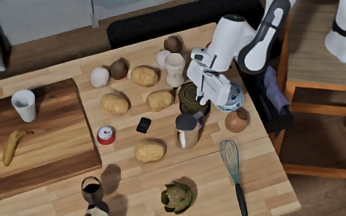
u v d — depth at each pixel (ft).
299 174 10.923
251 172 7.642
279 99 8.262
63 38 12.478
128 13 12.764
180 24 12.565
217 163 7.712
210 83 7.368
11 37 12.210
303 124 11.415
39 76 8.399
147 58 8.513
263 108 8.446
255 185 7.555
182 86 7.963
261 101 8.502
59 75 8.401
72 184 7.607
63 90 8.163
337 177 10.481
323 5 9.037
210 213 7.387
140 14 12.745
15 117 7.973
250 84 8.334
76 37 12.485
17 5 11.388
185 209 7.313
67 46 12.379
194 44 8.616
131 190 7.554
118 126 7.996
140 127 7.937
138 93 8.237
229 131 7.932
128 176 7.647
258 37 6.844
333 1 12.832
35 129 7.881
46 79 8.373
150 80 8.103
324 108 11.046
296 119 11.469
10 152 7.610
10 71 12.107
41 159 7.671
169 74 7.909
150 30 12.479
